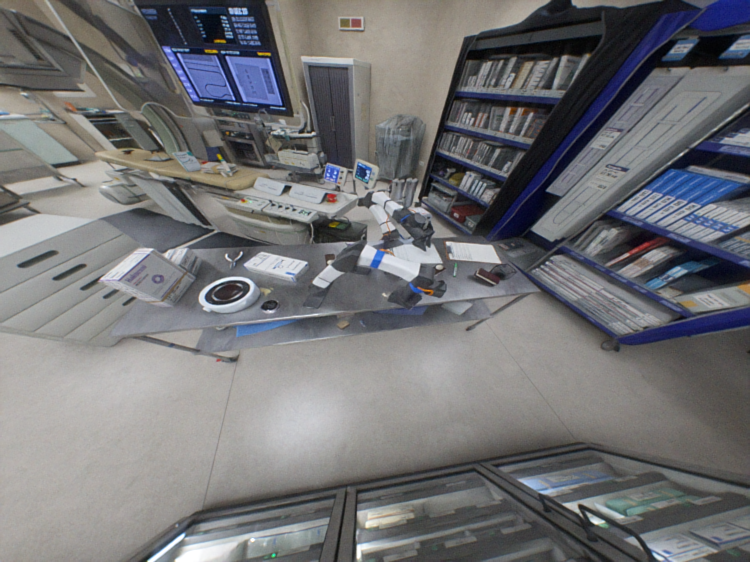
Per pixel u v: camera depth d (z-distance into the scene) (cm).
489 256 118.8
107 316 135.4
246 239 244.4
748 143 89.6
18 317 101.9
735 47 84.6
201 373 132.6
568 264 174.6
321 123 384.6
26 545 81.8
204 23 162.0
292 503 84.0
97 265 126.2
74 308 120.0
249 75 182.4
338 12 297.3
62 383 123.9
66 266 114.1
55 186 320.6
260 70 176.5
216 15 155.6
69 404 116.5
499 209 202.7
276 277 95.9
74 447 103.5
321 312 83.2
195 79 200.7
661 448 117.5
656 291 129.6
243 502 93.4
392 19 285.7
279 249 112.6
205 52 178.5
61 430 108.0
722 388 145.4
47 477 95.5
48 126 371.1
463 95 199.9
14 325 101.2
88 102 396.3
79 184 318.8
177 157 182.2
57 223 116.6
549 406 130.3
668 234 116.3
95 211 272.5
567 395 135.8
